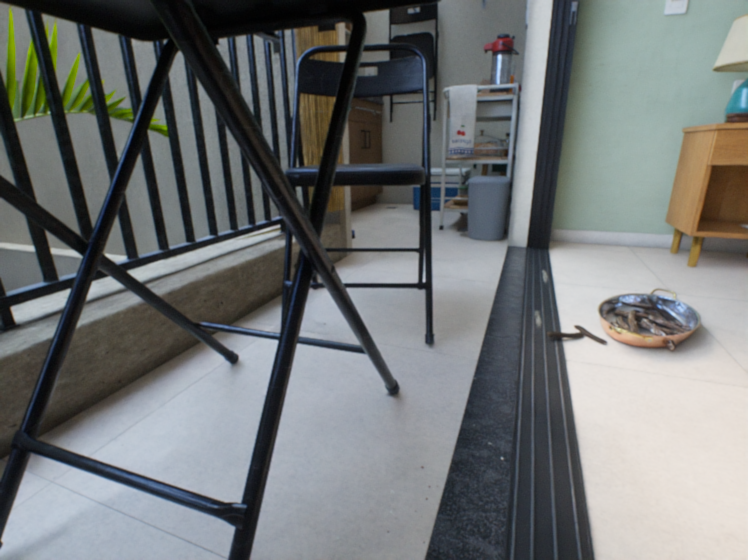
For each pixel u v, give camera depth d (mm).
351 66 530
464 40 3090
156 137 2028
